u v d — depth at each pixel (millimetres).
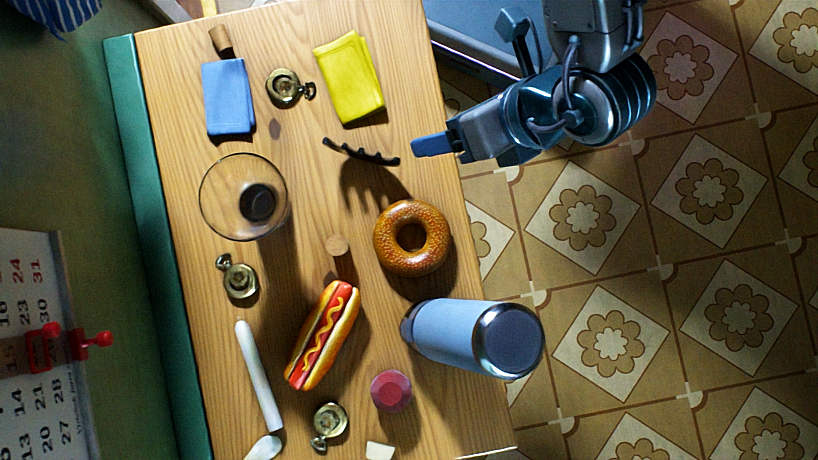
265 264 1054
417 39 1063
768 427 1787
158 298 1058
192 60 1075
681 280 1814
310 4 1072
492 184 1847
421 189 1051
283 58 1069
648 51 1847
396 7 1066
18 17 852
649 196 1828
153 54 1077
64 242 849
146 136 1071
